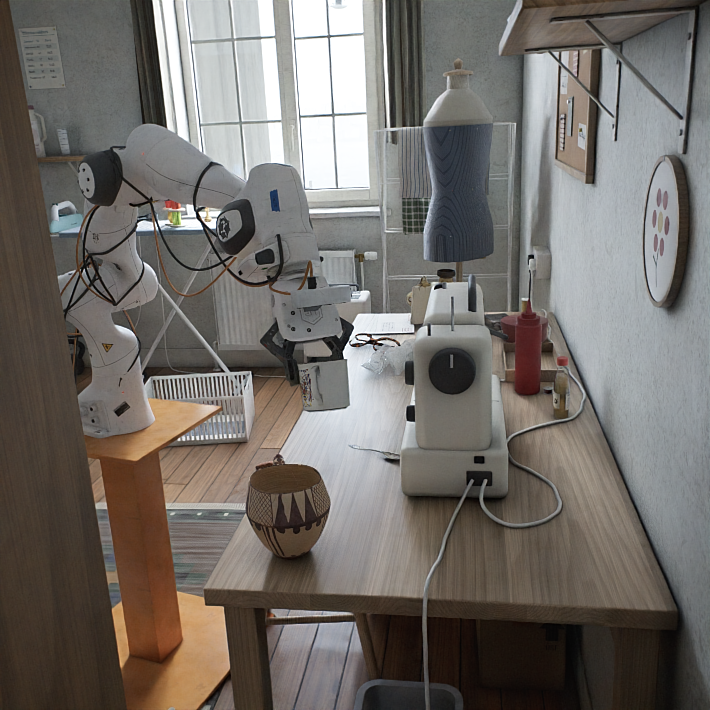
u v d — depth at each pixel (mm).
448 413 1180
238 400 3340
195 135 4266
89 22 4008
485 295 4129
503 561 1056
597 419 1556
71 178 4275
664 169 976
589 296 1656
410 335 2170
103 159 1464
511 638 1827
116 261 1685
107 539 2641
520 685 1863
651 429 1092
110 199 1494
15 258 219
